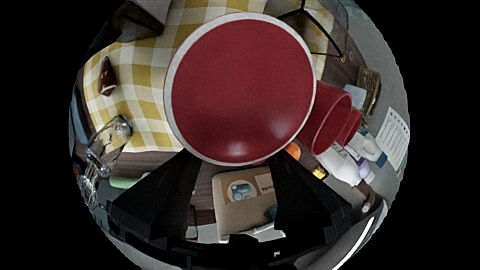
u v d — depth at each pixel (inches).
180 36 3.24
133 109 4.11
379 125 9.24
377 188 7.39
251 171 9.30
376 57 6.09
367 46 7.07
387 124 7.23
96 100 2.58
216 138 2.07
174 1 2.04
